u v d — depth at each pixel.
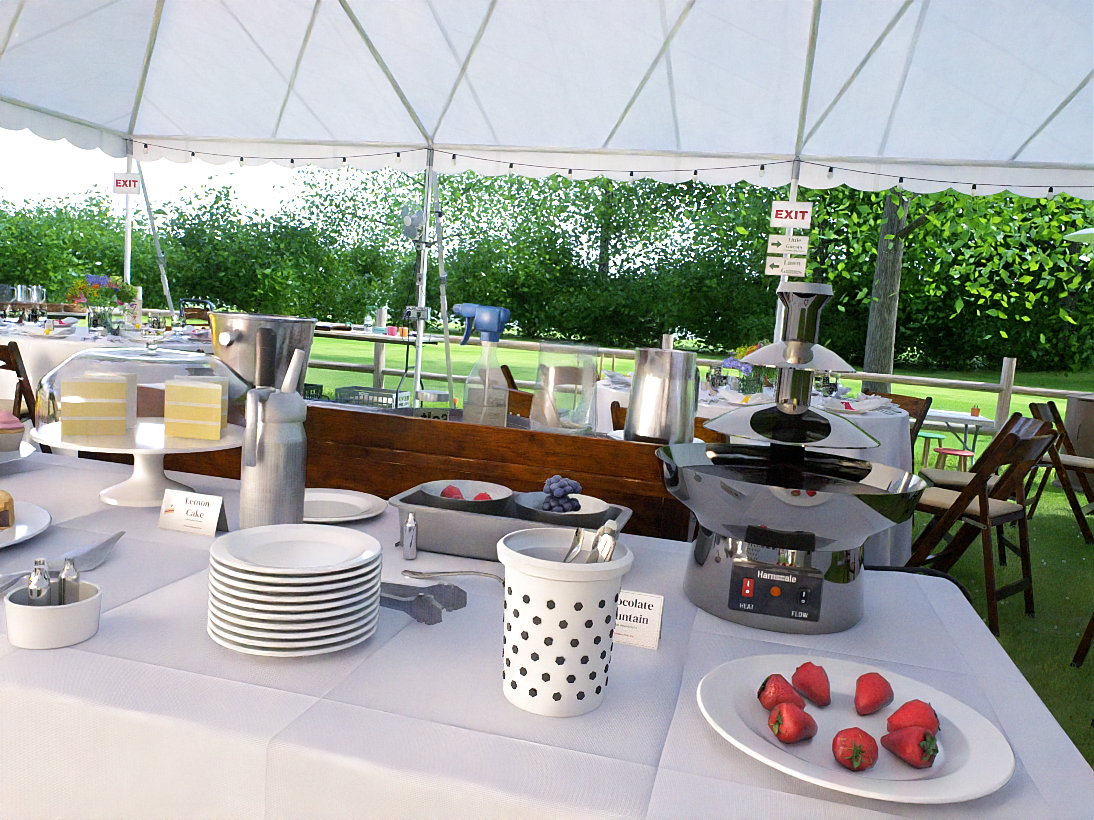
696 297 32.022
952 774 0.638
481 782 0.608
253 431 1.041
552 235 32.815
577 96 6.305
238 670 0.756
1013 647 3.152
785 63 5.582
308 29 6.015
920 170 6.409
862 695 0.748
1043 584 4.038
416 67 6.278
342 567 0.775
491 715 0.710
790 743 0.687
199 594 0.935
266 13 5.917
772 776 0.648
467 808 0.604
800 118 6.086
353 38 6.039
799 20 5.173
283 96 6.950
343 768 0.626
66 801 0.693
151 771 0.669
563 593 0.694
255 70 6.638
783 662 0.822
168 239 27.694
